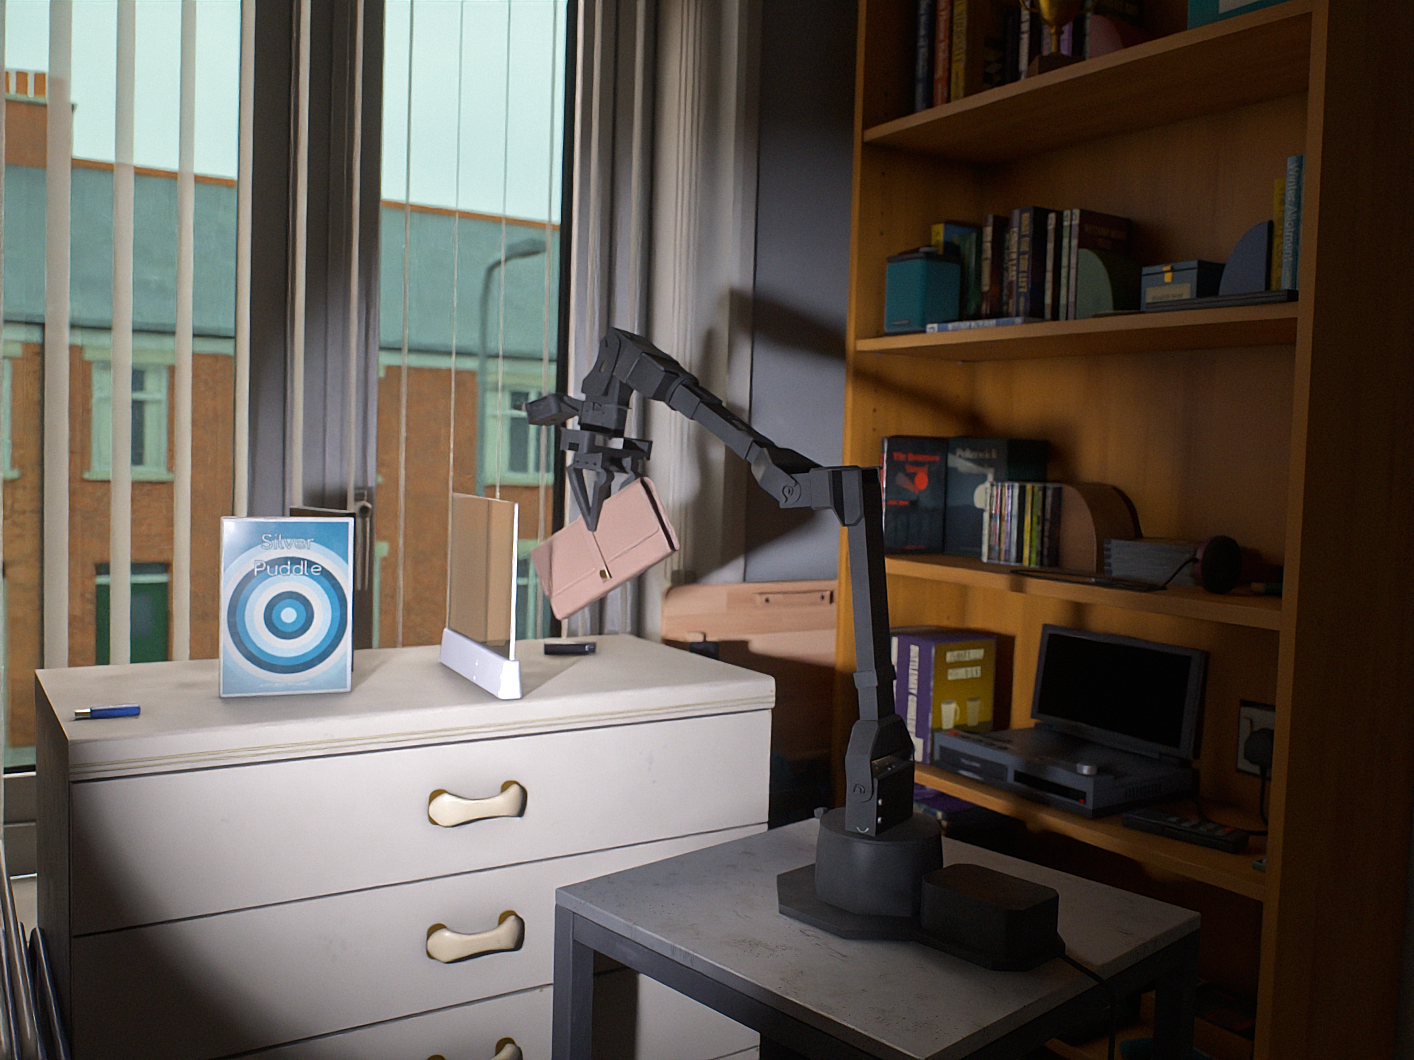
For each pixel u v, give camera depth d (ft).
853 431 6.552
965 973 3.571
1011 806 5.568
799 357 6.849
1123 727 5.979
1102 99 5.556
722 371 6.591
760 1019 3.467
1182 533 5.869
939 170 6.770
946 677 6.223
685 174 6.900
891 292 6.377
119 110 5.227
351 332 5.816
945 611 7.000
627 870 4.363
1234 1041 5.143
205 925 3.808
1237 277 5.163
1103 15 5.870
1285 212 4.942
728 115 6.536
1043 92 5.483
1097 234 5.954
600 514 4.653
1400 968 5.021
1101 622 6.273
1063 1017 3.519
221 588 4.192
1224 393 5.677
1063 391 6.477
